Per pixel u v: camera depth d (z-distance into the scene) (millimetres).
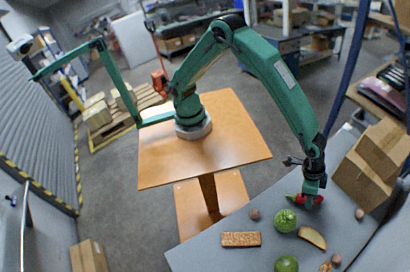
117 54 5562
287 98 325
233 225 552
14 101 1447
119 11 5364
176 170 716
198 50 406
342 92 633
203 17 3068
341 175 488
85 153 2479
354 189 452
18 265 615
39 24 3214
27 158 1391
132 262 1446
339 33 2051
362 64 2409
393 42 3048
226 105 878
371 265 270
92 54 5970
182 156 750
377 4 3384
